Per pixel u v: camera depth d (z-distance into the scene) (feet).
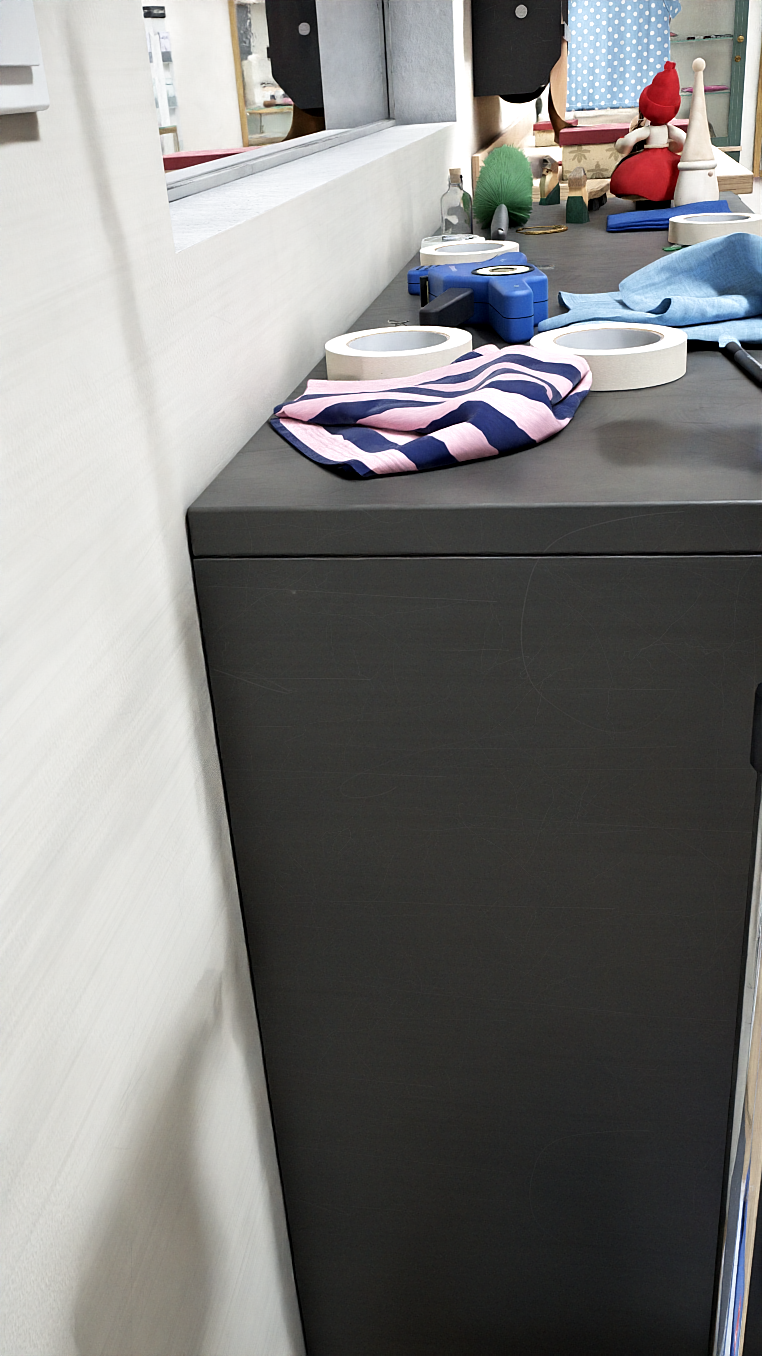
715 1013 2.579
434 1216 2.997
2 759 1.559
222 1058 2.532
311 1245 3.117
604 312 3.310
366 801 2.470
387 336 3.195
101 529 1.870
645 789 2.357
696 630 2.192
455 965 2.628
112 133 1.897
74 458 1.769
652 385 2.816
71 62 1.744
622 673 2.253
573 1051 2.687
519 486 2.223
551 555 2.176
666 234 5.185
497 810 2.431
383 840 2.507
